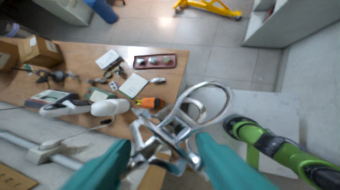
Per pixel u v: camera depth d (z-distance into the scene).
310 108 0.730
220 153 0.055
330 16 0.693
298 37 0.926
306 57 0.857
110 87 0.481
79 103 0.435
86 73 0.524
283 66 1.049
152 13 1.544
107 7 1.446
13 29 1.152
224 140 0.513
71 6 1.479
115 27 1.654
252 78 1.138
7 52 0.606
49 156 0.267
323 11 0.669
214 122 0.086
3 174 0.211
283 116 0.478
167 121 0.087
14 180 0.204
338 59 0.658
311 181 0.181
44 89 0.569
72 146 0.340
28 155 0.258
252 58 1.166
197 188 1.089
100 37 1.688
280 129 0.473
